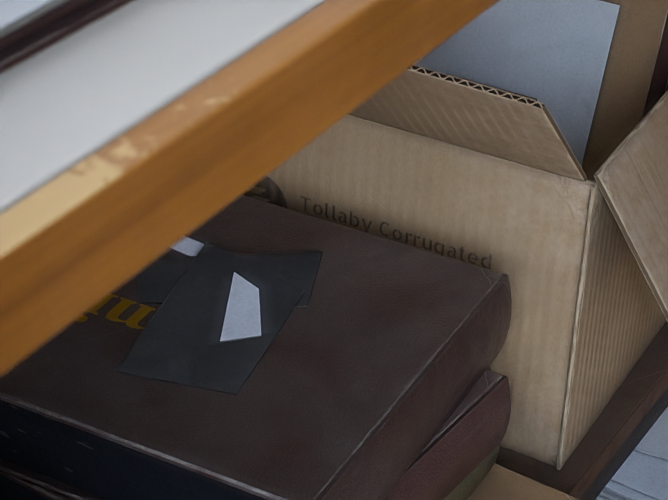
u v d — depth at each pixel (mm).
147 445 830
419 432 886
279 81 448
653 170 992
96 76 438
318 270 955
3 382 867
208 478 825
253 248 971
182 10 470
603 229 986
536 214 977
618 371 1107
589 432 1083
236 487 812
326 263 961
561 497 1006
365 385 873
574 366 1015
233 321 910
